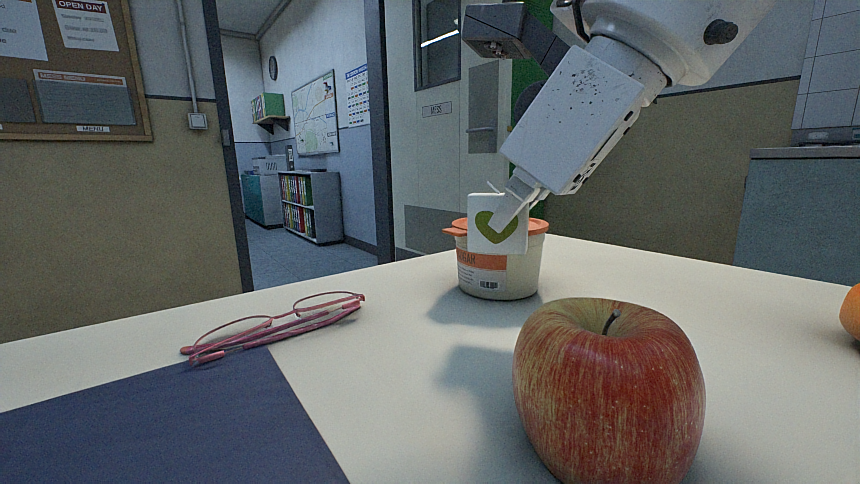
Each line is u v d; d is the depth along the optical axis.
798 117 1.639
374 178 2.744
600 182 2.420
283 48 4.748
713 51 0.191
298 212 4.324
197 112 1.864
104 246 1.751
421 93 2.152
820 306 0.320
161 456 0.169
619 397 0.125
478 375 0.228
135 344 0.277
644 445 0.125
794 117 1.649
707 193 1.955
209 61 1.878
